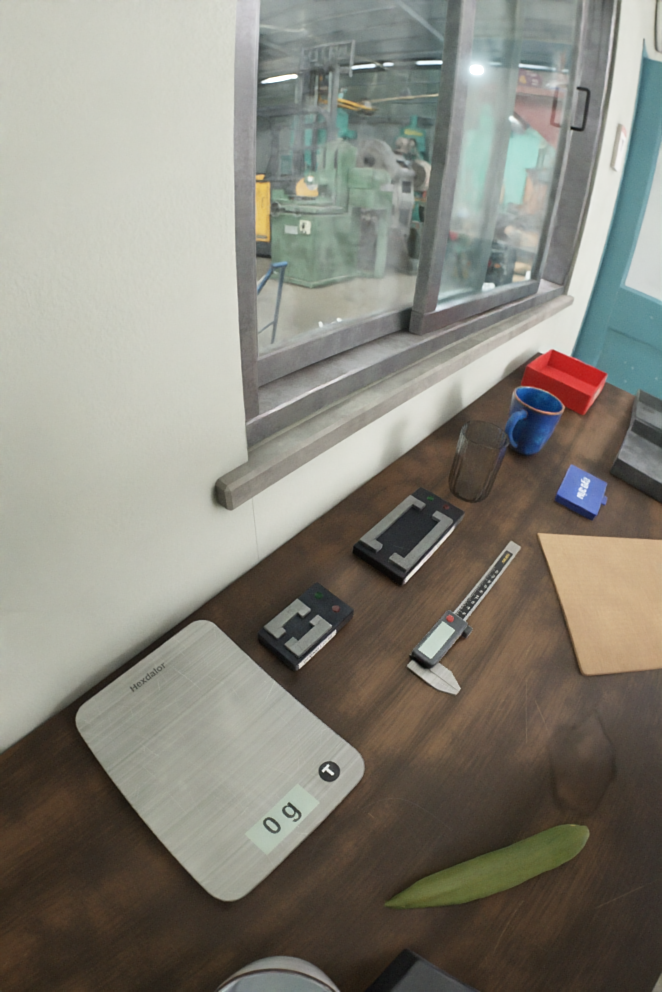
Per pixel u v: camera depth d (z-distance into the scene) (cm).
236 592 45.4
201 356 28.9
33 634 27.8
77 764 29.7
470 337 67.3
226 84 17.7
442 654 39.5
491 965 19.0
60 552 27.0
